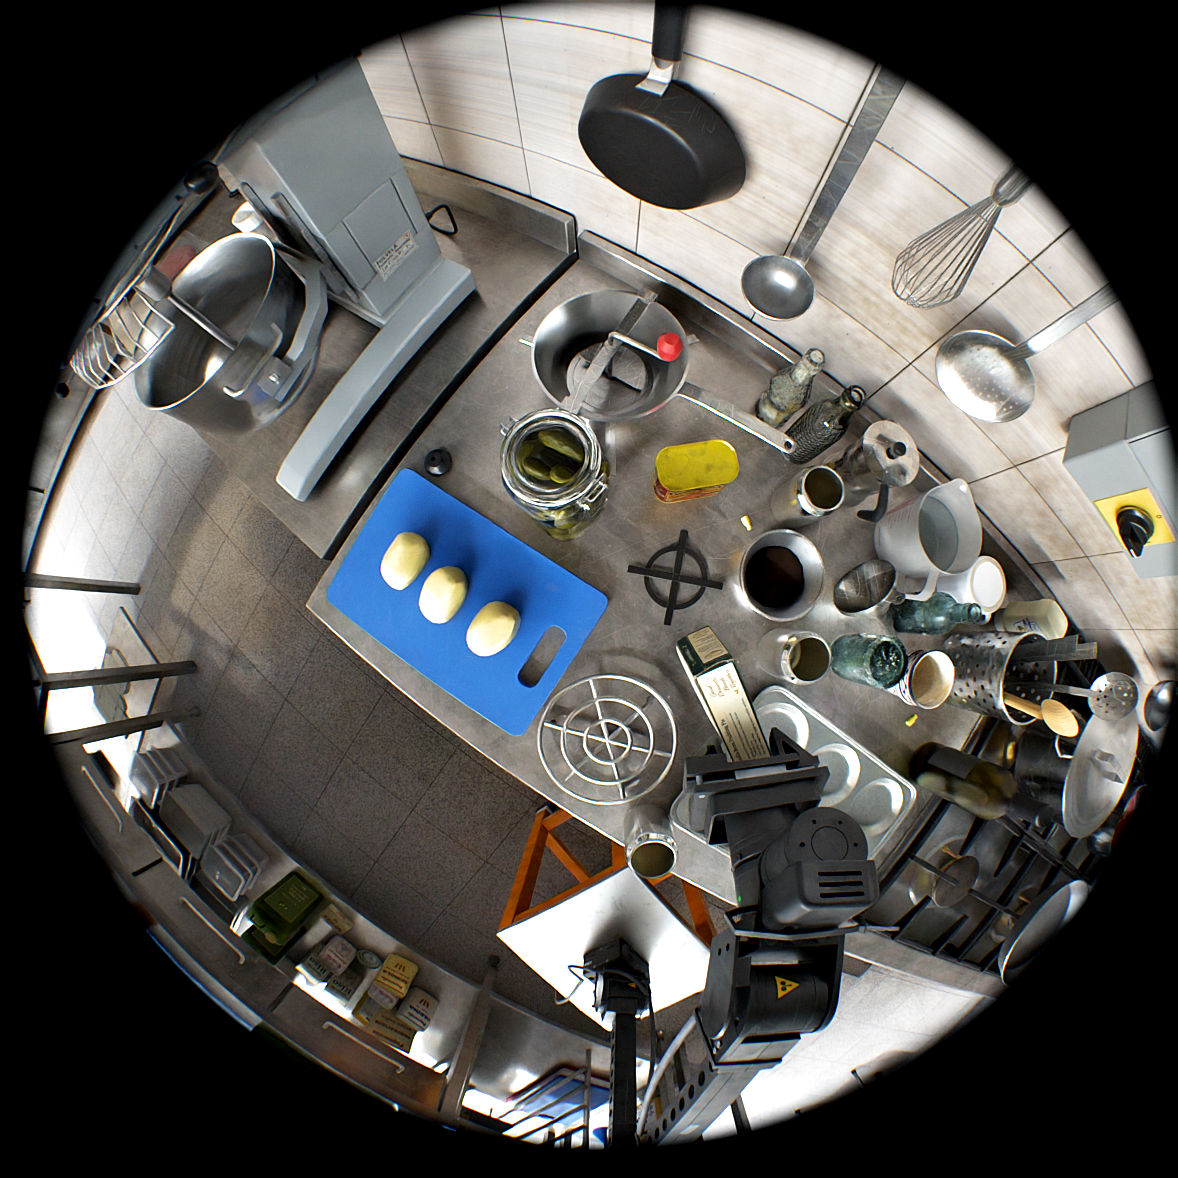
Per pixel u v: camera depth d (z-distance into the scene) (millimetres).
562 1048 1234
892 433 555
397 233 554
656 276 668
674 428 711
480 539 680
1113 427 287
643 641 689
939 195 283
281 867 1282
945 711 681
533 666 687
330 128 324
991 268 311
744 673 686
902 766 675
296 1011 724
